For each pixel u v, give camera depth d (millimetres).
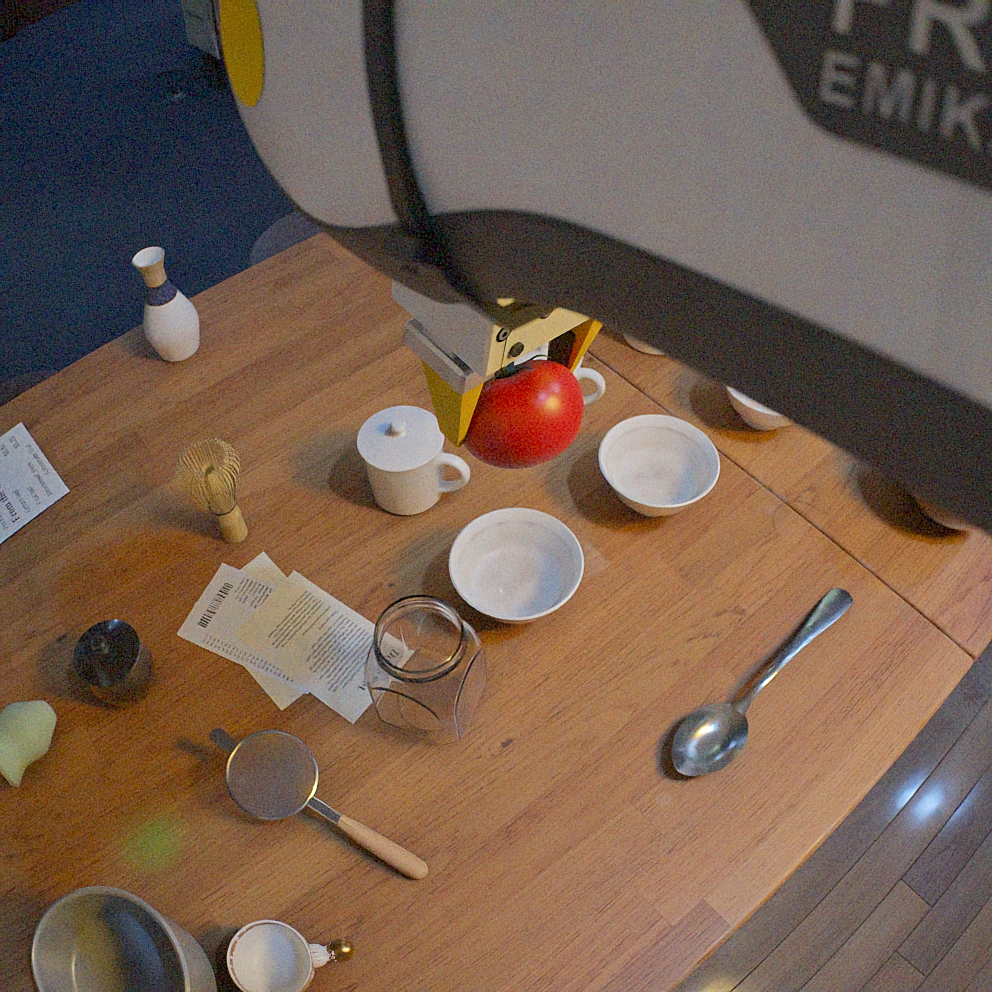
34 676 646
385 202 111
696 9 61
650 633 674
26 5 4449
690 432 744
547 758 610
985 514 64
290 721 629
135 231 2659
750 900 538
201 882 546
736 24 59
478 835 574
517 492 765
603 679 650
